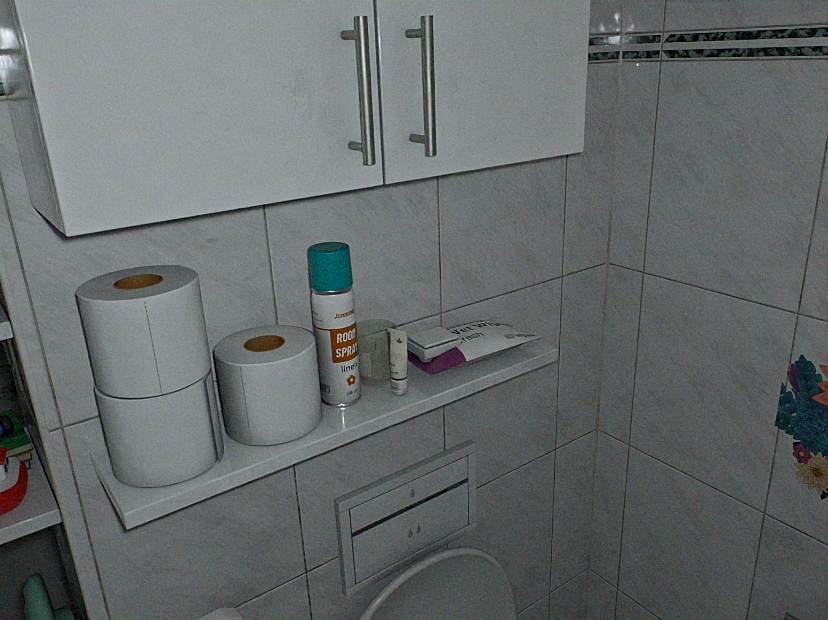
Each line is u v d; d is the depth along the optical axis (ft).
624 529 4.303
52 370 2.303
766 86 2.973
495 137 2.451
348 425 2.550
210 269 2.535
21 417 7.973
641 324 3.820
